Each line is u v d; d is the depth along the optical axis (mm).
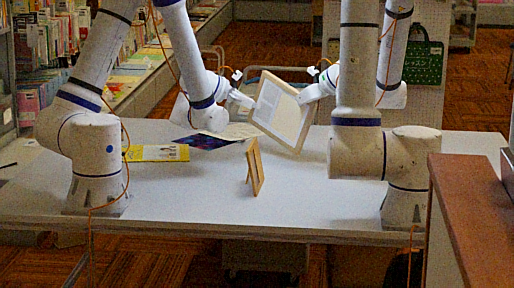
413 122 6155
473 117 7901
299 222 2858
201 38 10412
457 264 1486
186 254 4793
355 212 2960
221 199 3054
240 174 3329
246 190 3152
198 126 3254
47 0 5716
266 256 4341
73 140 2852
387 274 3644
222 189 3157
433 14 5943
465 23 13175
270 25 13072
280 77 9426
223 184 3211
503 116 7960
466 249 1392
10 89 5504
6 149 5314
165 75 8324
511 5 13027
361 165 2767
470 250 1389
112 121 2848
